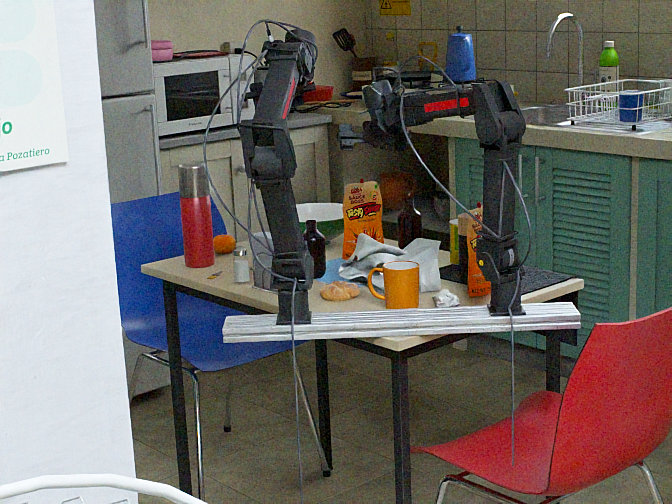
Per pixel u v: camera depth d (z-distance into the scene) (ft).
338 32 16.938
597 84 13.396
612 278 12.659
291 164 7.088
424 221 15.046
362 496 10.806
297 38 7.695
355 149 15.872
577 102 13.200
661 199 12.022
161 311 11.318
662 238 12.105
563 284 8.645
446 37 16.338
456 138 14.010
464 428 12.270
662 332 7.146
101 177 3.181
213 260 9.664
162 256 11.366
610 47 13.934
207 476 11.388
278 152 6.993
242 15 16.004
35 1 2.960
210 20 15.669
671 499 10.460
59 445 3.224
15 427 3.125
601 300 12.842
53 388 3.184
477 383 13.558
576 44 14.687
